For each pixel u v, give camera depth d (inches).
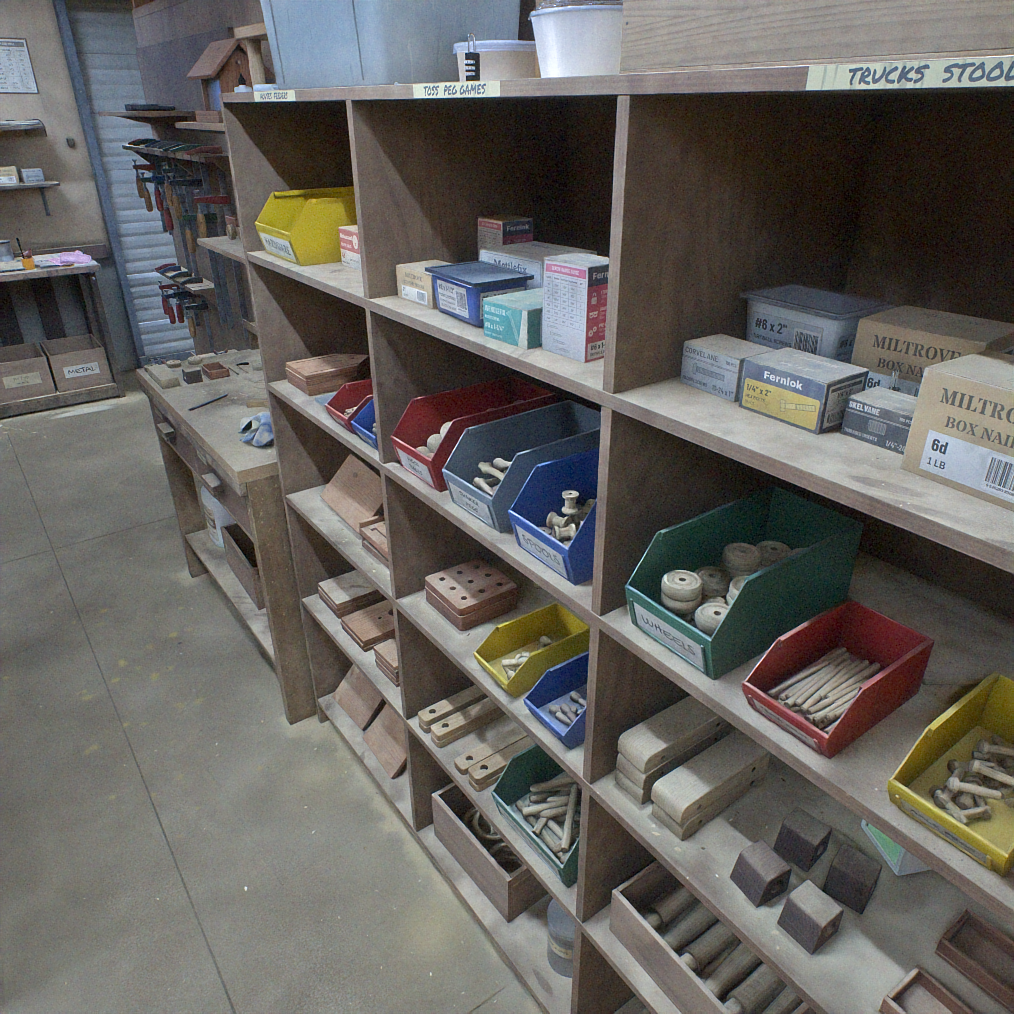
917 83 21.02
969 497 25.44
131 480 157.40
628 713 45.51
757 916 38.48
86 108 191.72
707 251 34.86
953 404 25.29
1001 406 24.03
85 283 204.08
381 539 68.07
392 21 47.63
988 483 24.96
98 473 160.54
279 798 84.85
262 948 69.77
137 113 116.22
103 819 82.54
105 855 78.58
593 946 54.25
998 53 20.99
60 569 127.83
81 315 210.94
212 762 89.59
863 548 45.92
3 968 68.34
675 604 37.76
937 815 27.26
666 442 38.21
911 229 38.65
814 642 36.00
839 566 38.94
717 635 34.46
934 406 25.84
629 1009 61.04
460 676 71.33
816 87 23.30
